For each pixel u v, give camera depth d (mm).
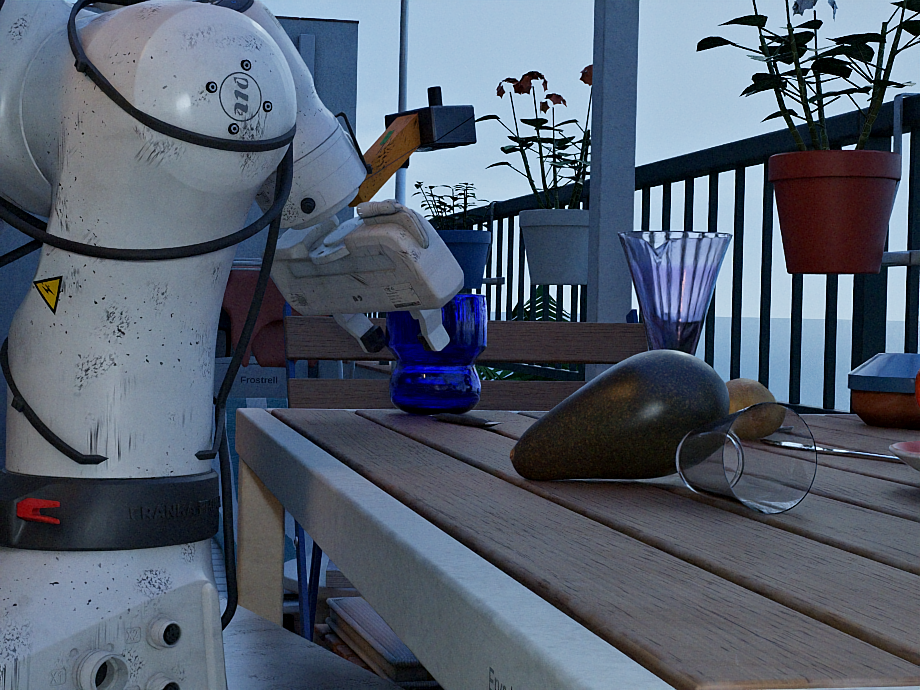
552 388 1959
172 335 868
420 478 865
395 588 647
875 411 1360
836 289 2180
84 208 835
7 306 6627
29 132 871
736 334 2507
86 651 826
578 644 446
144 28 811
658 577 557
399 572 639
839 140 2129
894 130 1959
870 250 1894
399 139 1360
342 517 793
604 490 827
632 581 547
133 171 815
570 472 856
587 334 2000
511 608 498
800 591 535
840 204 1875
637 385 838
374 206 1275
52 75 851
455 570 568
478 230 3926
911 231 1961
